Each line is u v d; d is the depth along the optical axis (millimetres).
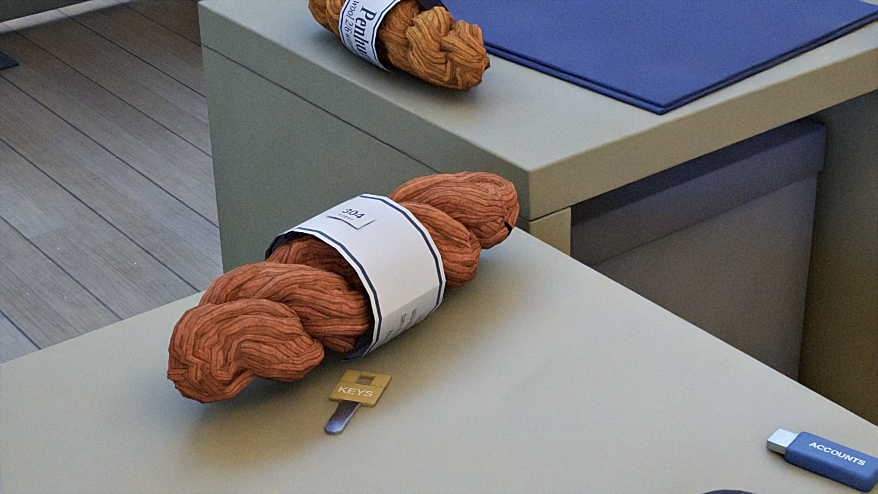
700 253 1194
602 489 704
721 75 1042
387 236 788
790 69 1065
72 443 743
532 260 892
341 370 795
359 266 769
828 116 1238
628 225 1127
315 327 763
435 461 725
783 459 721
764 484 705
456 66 1009
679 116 1000
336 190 1124
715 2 1166
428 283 797
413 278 789
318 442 740
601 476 713
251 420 757
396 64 1049
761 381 778
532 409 761
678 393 771
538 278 874
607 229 1115
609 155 972
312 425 753
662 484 707
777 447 722
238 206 1257
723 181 1175
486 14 1153
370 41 1050
